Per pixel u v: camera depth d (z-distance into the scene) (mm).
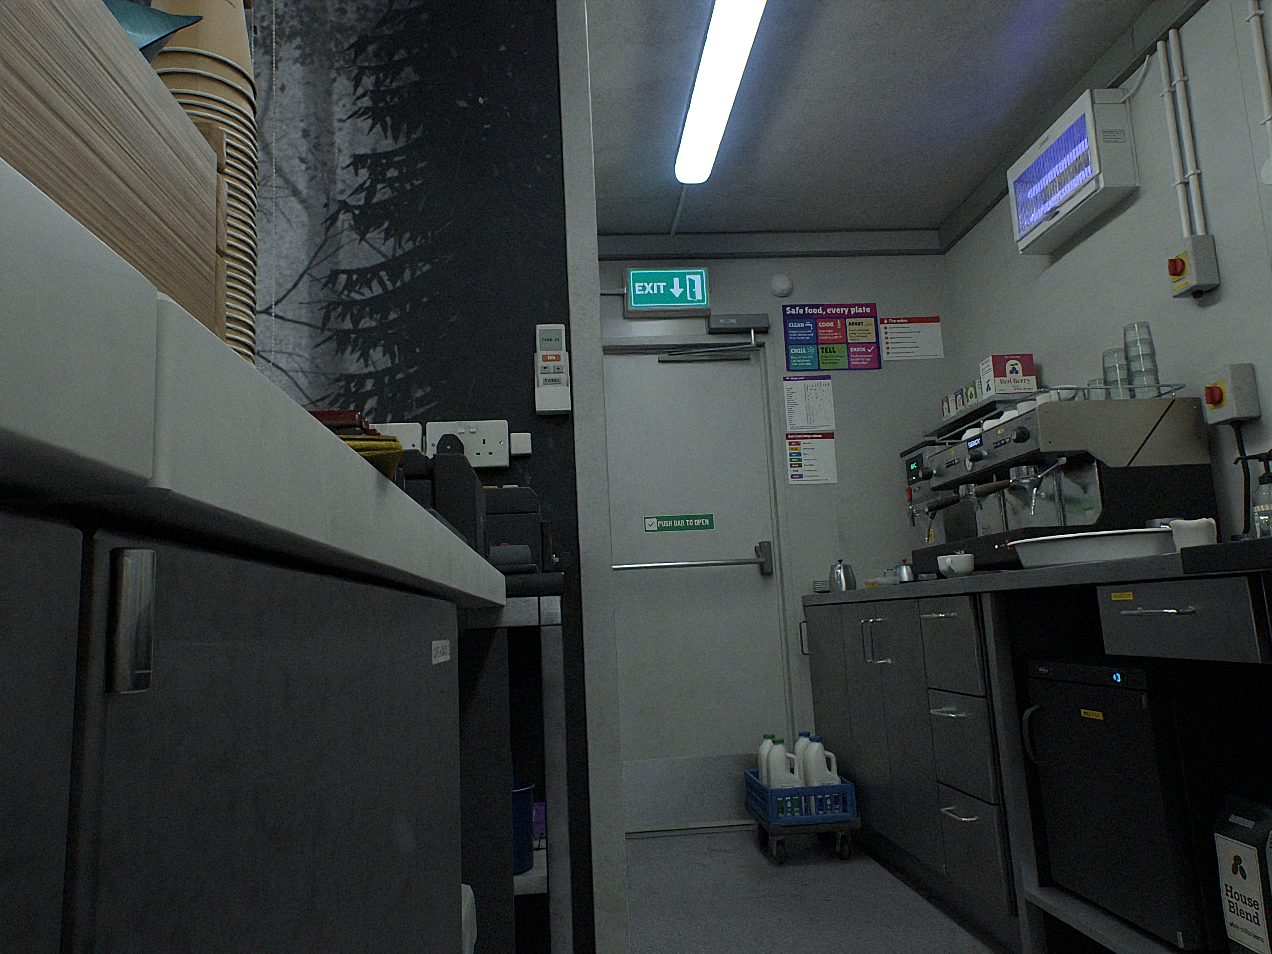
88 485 147
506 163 1770
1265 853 1486
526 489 1323
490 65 1800
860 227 3982
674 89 2875
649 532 3807
